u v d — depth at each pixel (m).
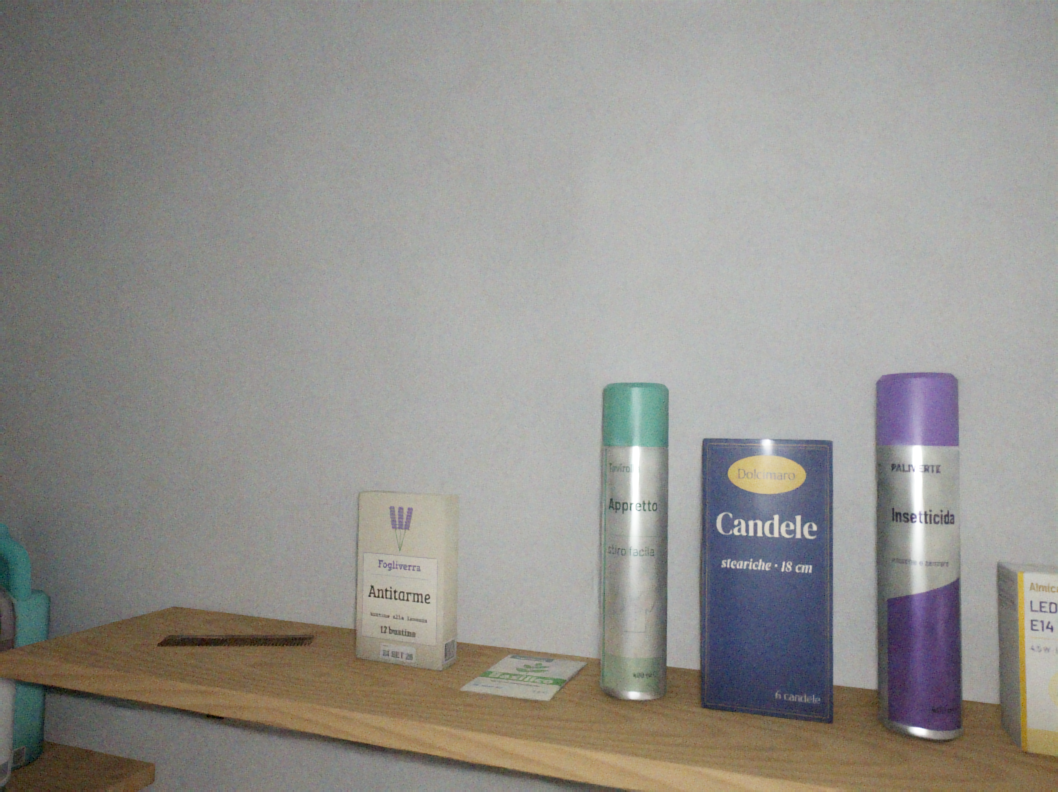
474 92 0.802
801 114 0.686
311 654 0.712
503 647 0.753
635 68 0.743
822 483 0.566
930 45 0.652
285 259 0.874
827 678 0.557
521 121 0.781
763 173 0.695
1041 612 0.510
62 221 1.002
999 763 0.491
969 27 0.643
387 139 0.835
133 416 0.940
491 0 0.801
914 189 0.651
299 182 0.873
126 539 0.933
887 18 0.665
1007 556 0.612
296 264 0.868
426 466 0.797
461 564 0.777
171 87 0.949
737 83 0.708
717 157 0.710
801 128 0.686
